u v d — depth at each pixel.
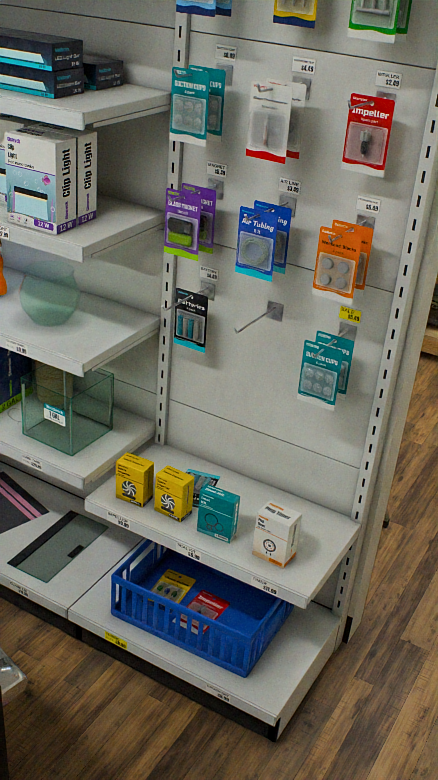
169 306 2.131
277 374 2.065
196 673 2.055
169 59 1.870
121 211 2.006
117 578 2.129
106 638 2.170
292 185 1.841
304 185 1.828
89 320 2.120
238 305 2.042
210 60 1.821
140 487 2.063
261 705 1.984
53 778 1.926
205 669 2.068
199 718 2.106
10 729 2.033
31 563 2.351
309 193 1.830
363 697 2.202
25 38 1.720
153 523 2.042
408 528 2.842
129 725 2.072
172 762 1.989
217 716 2.116
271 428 2.141
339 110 1.721
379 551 2.726
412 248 1.746
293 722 2.116
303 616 2.252
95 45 1.952
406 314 1.836
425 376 3.816
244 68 1.789
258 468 2.215
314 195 1.826
